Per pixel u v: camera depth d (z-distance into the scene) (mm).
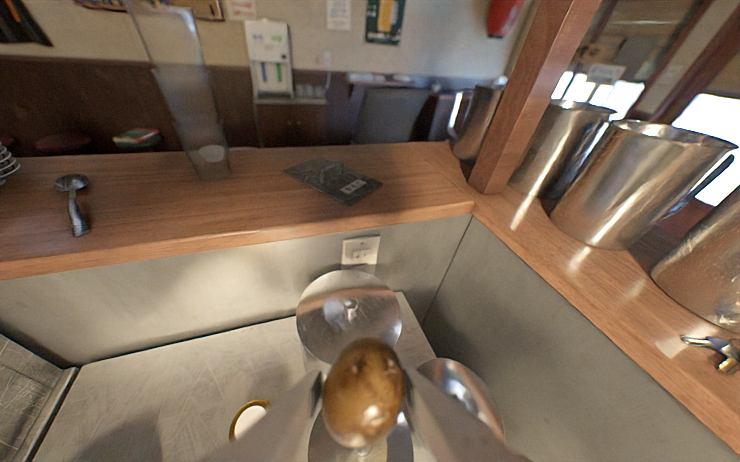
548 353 374
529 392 416
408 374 152
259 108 2024
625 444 295
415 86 2615
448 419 100
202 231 321
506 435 478
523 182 465
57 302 331
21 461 313
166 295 380
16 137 1920
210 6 1736
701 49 1533
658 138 275
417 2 2162
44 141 1815
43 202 343
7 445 309
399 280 558
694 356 236
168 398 376
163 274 354
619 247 348
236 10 1849
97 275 324
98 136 2070
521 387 430
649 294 294
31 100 1820
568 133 393
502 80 2725
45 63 1729
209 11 1724
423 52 2431
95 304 351
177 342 458
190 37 1868
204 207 362
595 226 346
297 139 2274
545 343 377
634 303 282
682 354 236
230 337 456
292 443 99
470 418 100
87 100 1912
